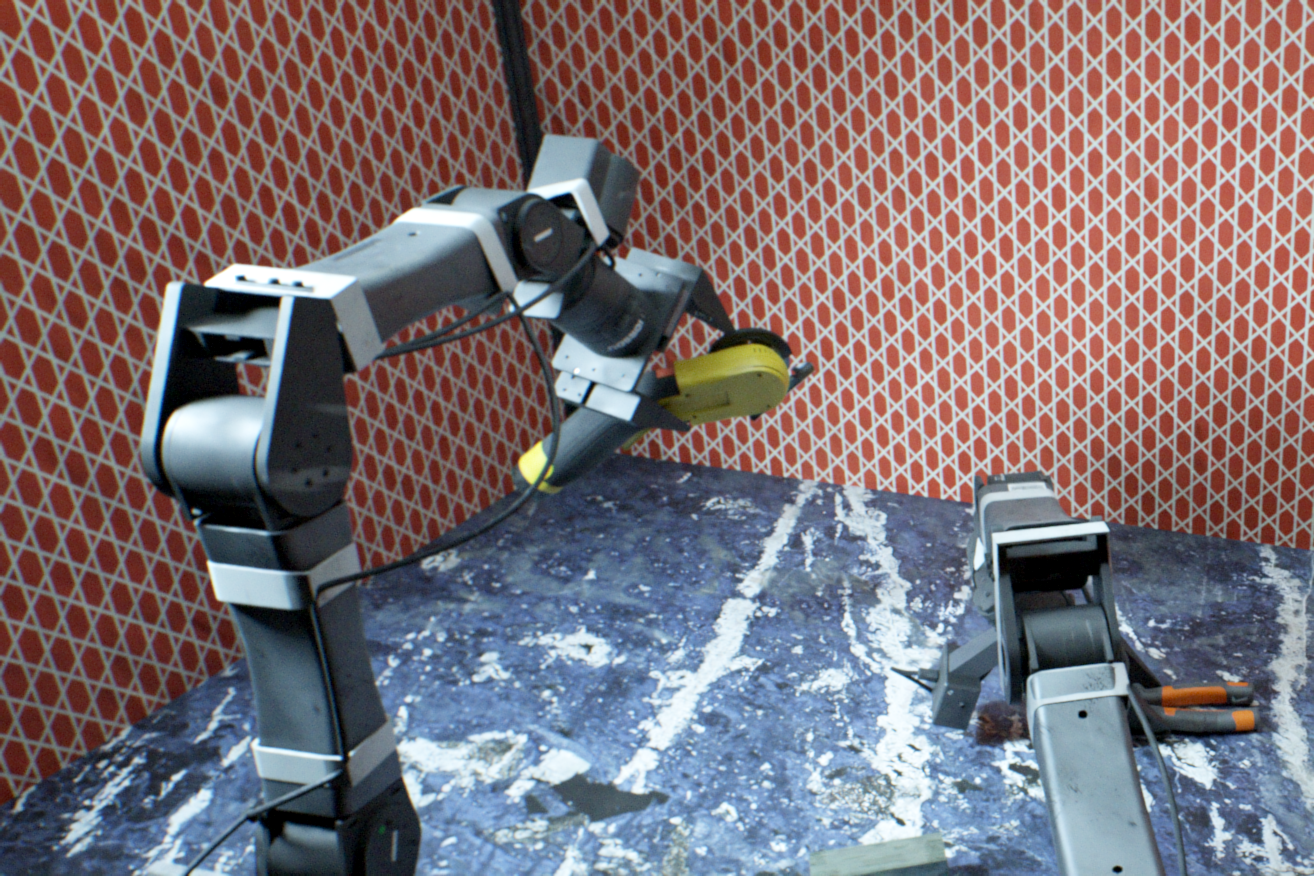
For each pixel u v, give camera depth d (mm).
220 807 1206
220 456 814
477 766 1270
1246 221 1552
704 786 1260
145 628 1300
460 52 1570
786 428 1783
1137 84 1514
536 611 1503
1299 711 1405
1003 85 1544
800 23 1562
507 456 1726
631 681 1398
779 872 1167
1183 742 1351
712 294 1251
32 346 1170
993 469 1746
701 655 1444
